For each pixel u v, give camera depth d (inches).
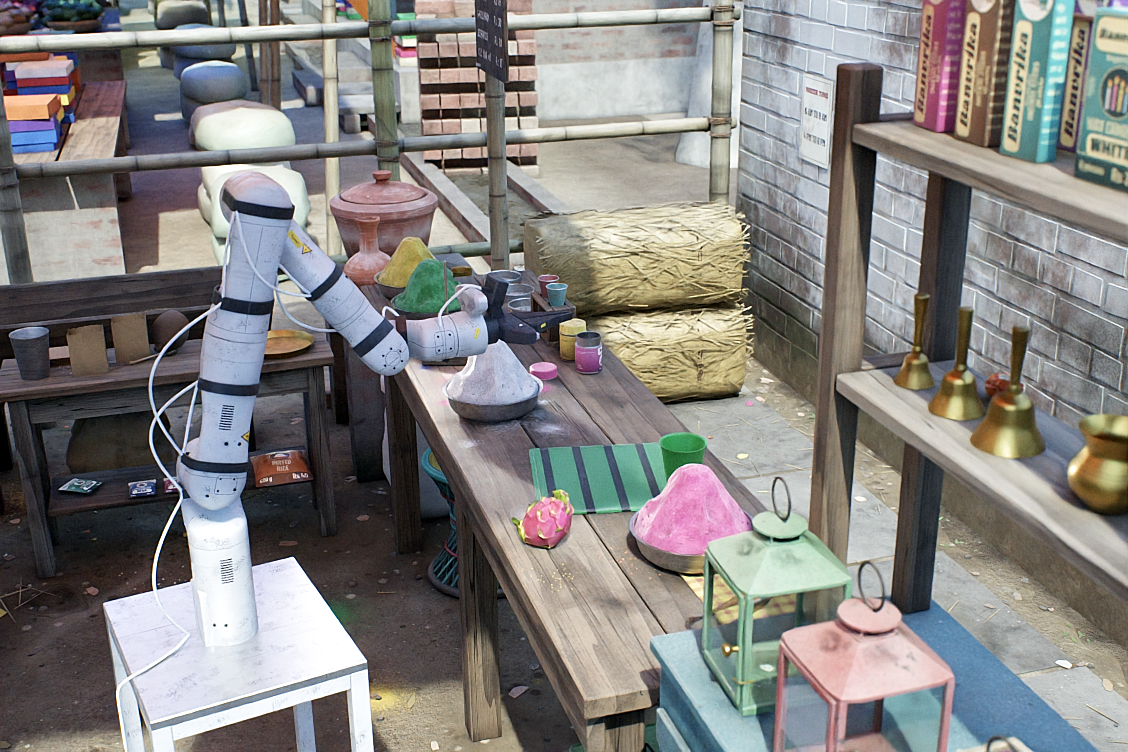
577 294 175.31
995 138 53.03
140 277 168.13
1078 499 50.00
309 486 164.09
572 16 186.61
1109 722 117.14
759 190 195.46
